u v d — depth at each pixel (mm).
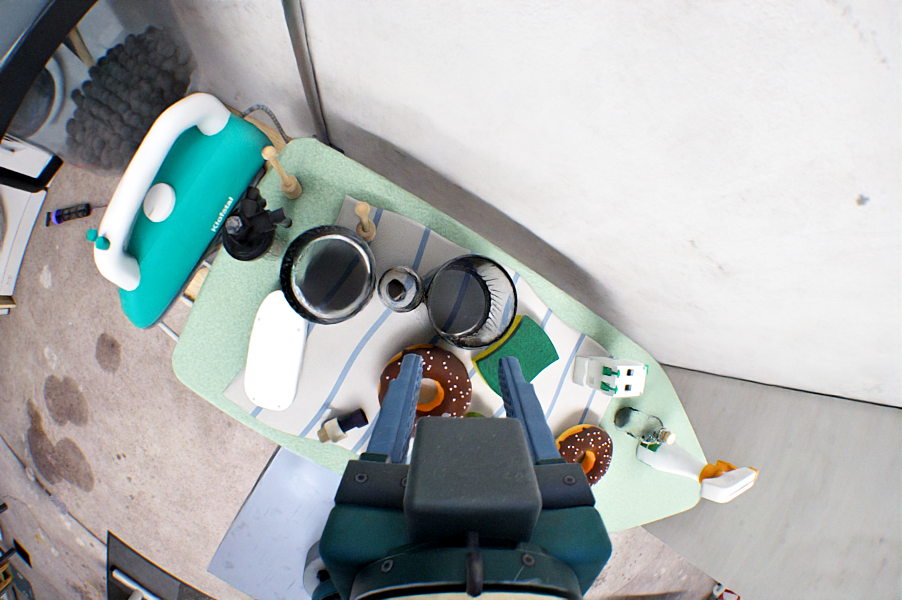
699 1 117
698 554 474
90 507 817
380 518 80
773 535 350
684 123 217
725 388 664
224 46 406
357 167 360
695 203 293
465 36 254
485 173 495
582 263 613
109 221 186
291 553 372
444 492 68
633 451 455
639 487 462
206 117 235
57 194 810
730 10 108
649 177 306
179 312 1027
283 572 366
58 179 806
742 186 228
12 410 672
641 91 216
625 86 221
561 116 300
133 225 246
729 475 301
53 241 816
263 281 334
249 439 1091
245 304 329
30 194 666
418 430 90
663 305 566
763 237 259
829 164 137
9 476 590
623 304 682
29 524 596
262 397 312
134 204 201
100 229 183
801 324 316
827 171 143
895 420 215
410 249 373
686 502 501
